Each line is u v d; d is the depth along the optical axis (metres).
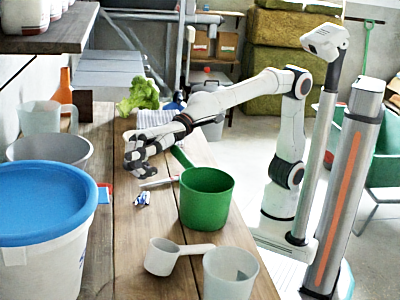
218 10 4.124
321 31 1.178
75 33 0.871
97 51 2.916
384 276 2.099
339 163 1.362
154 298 0.724
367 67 4.705
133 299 0.716
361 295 1.957
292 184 1.539
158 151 1.000
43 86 1.771
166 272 0.760
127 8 3.413
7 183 0.668
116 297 0.716
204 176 0.990
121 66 2.575
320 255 1.505
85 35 0.872
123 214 0.954
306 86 1.373
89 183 0.678
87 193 0.657
